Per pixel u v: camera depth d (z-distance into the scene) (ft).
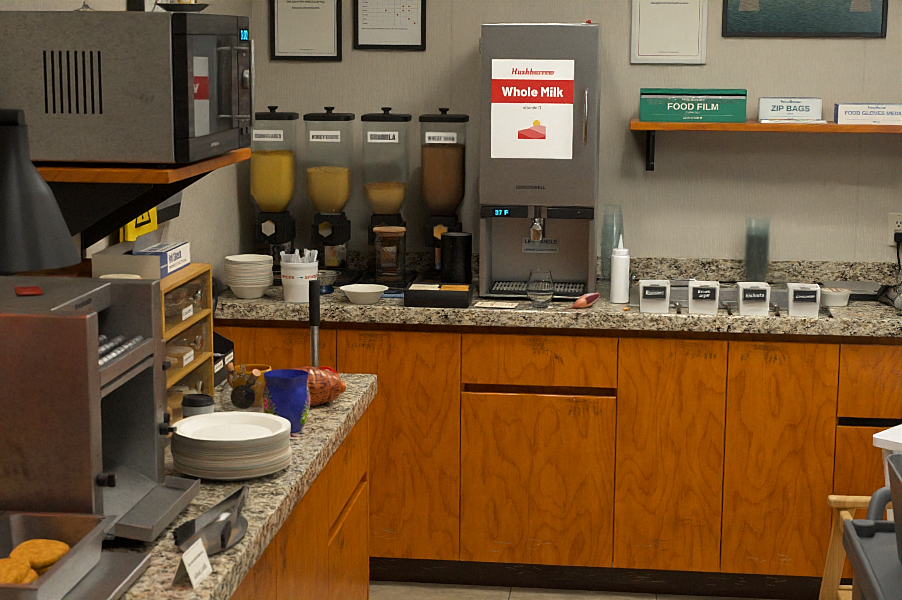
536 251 16.535
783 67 16.855
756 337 15.364
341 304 15.659
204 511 8.792
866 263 17.023
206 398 10.014
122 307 8.829
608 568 16.002
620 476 15.593
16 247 6.810
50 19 10.038
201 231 15.584
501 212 15.758
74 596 7.243
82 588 7.349
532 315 15.355
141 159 10.120
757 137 17.009
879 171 16.917
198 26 10.211
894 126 16.025
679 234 17.280
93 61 10.051
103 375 7.988
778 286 16.988
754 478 15.437
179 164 10.525
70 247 7.015
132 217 12.089
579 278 16.531
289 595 9.647
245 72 11.407
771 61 16.859
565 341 15.433
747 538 15.545
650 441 15.498
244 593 8.483
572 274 16.533
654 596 15.909
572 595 15.921
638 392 15.431
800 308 15.140
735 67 16.914
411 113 17.407
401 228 16.307
